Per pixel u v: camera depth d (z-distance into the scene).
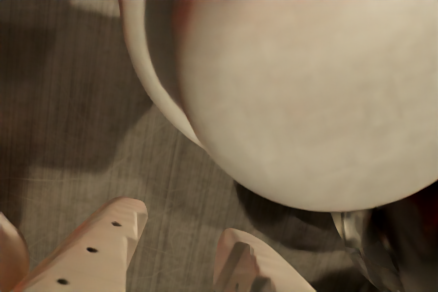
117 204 0.123
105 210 0.120
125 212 0.121
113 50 0.213
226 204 0.241
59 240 0.243
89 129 0.225
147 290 0.255
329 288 0.260
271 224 0.246
